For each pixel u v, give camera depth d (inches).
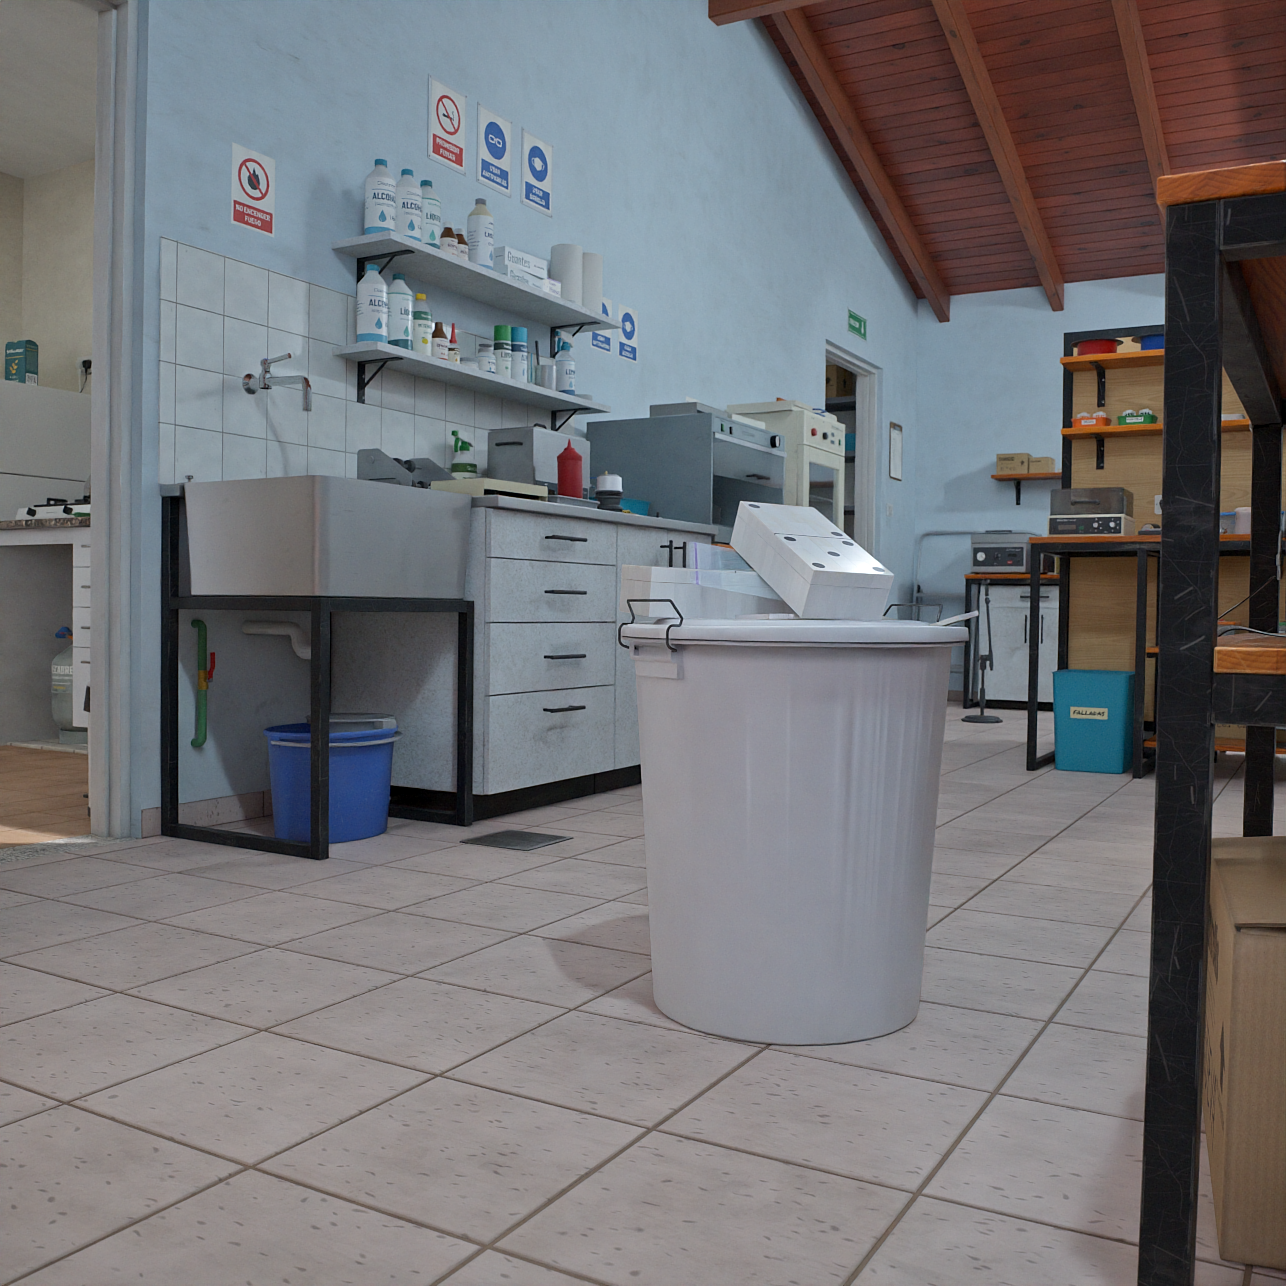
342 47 138.61
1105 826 131.89
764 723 62.90
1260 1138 42.11
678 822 66.16
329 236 137.82
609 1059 62.02
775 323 242.89
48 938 82.31
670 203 205.24
